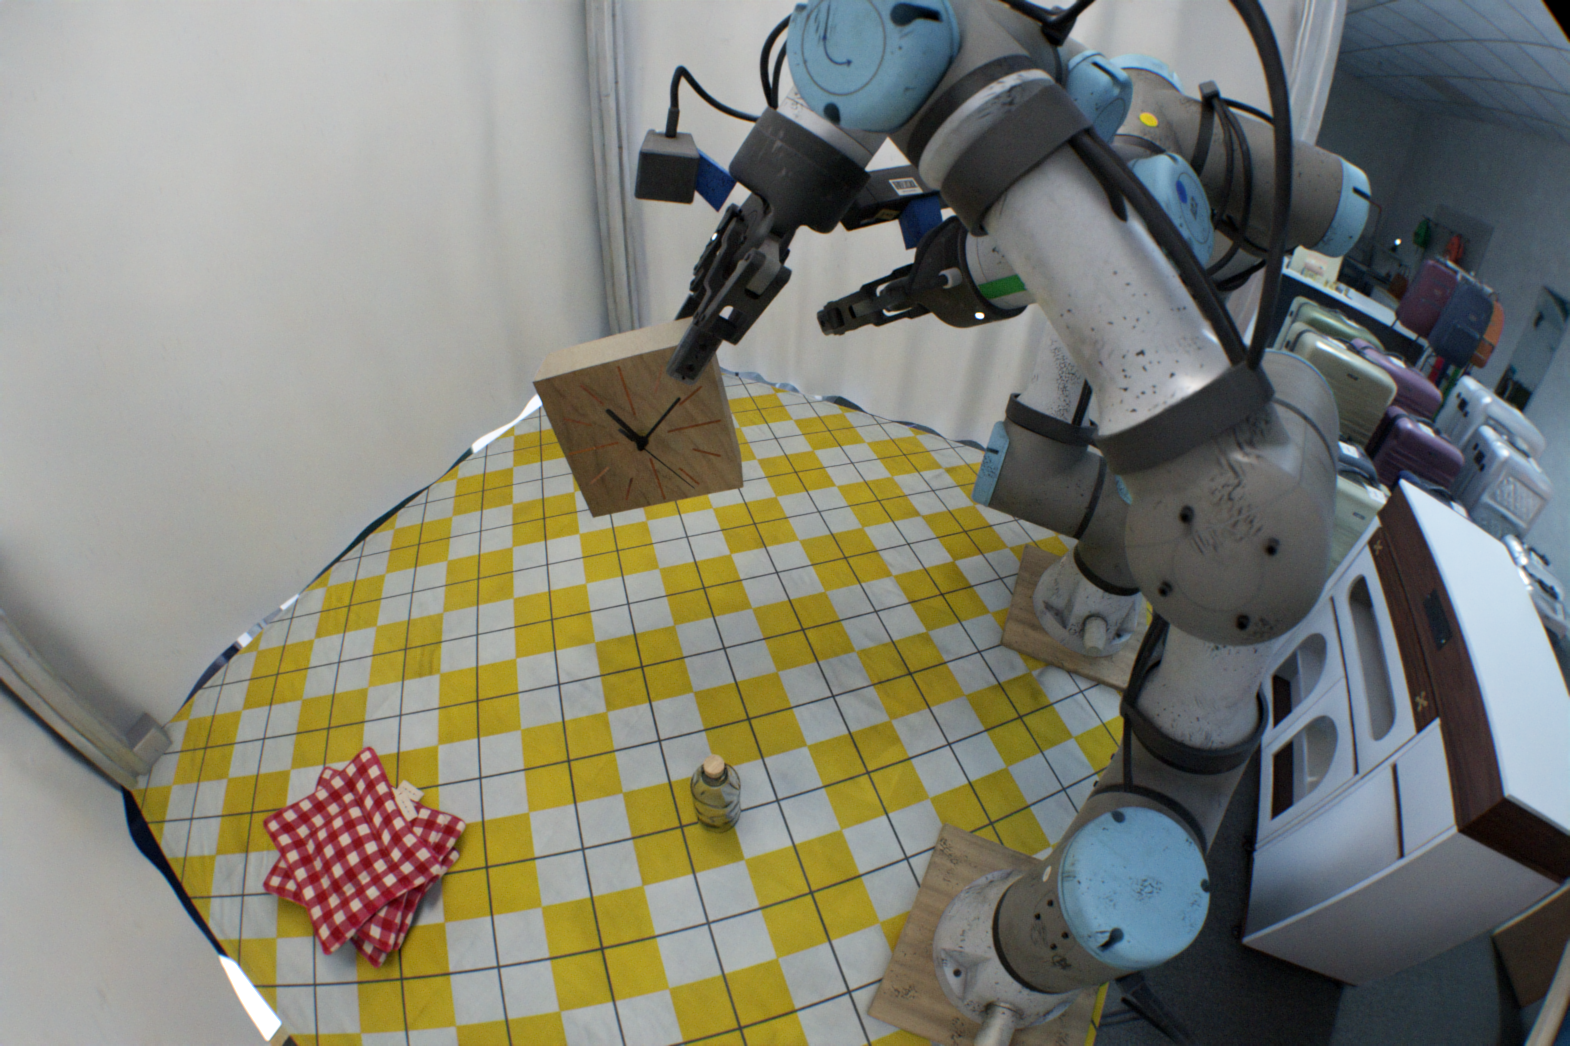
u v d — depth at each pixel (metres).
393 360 0.665
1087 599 0.579
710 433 0.411
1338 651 1.163
